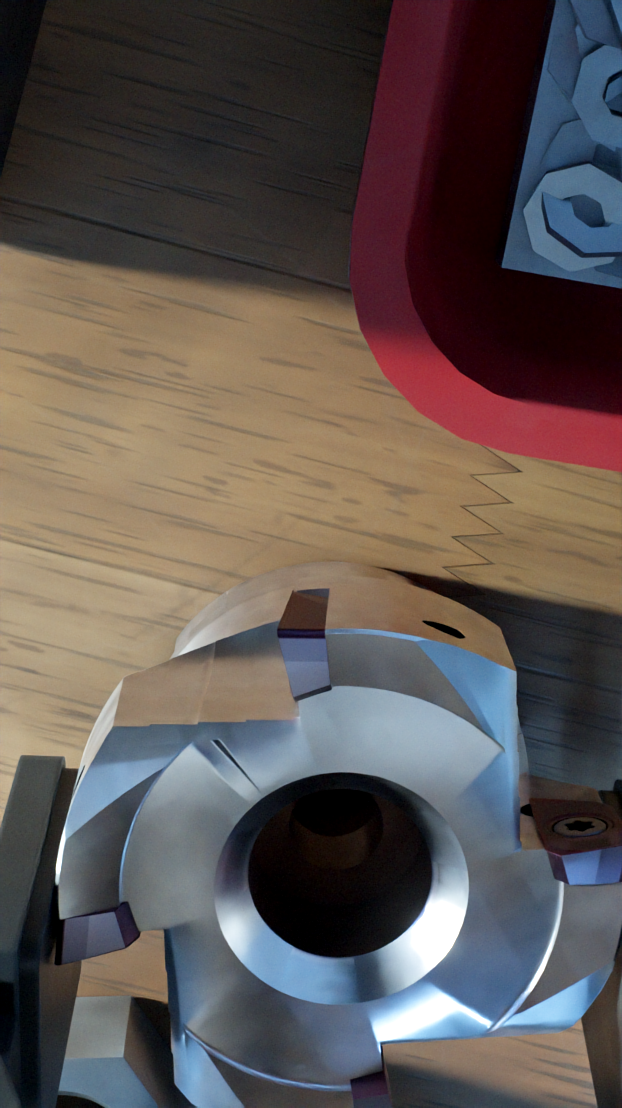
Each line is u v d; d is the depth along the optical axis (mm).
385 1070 214
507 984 211
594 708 252
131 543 245
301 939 216
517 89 228
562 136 221
